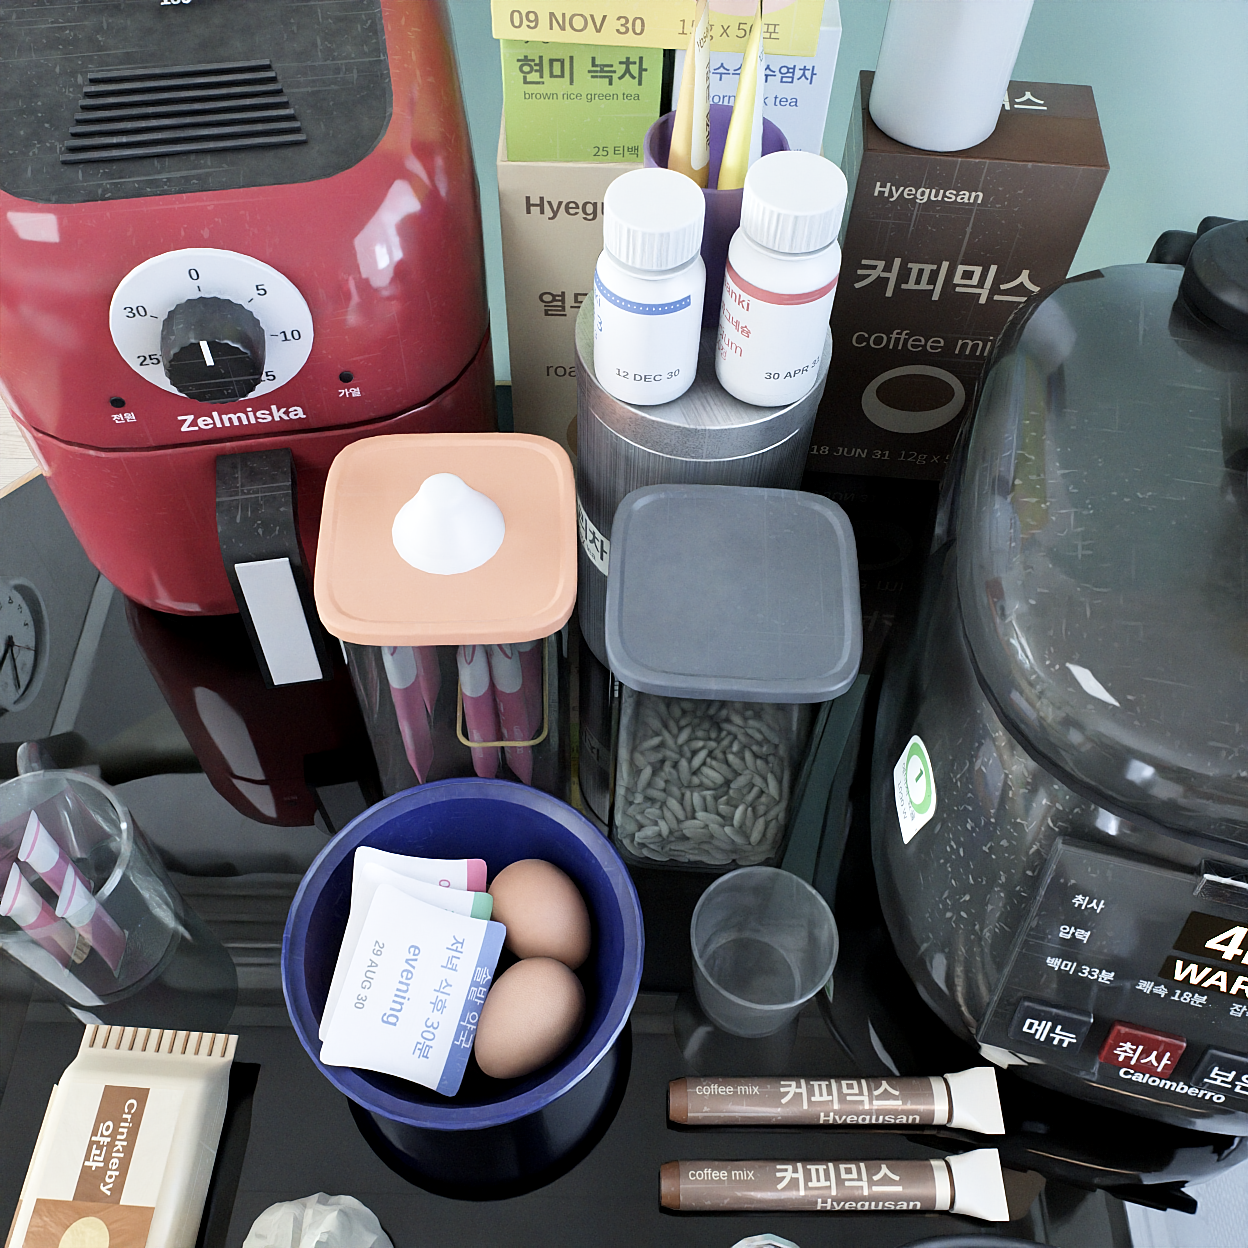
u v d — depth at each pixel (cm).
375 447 55.1
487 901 56.1
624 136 55.3
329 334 54.0
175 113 52.4
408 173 52.6
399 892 53.0
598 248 60.1
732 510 53.7
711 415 52.5
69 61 53.1
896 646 63.2
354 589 50.9
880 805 59.6
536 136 55.2
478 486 54.1
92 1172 51.3
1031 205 62.4
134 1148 51.8
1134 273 55.6
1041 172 60.8
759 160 46.5
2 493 78.3
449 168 54.1
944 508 59.0
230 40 54.1
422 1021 52.2
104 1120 52.4
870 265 66.2
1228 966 46.6
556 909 55.6
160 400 55.3
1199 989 47.5
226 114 52.3
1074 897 46.6
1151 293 53.9
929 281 66.8
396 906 52.7
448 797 57.9
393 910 52.6
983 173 61.1
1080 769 44.9
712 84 53.3
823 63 52.4
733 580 51.6
